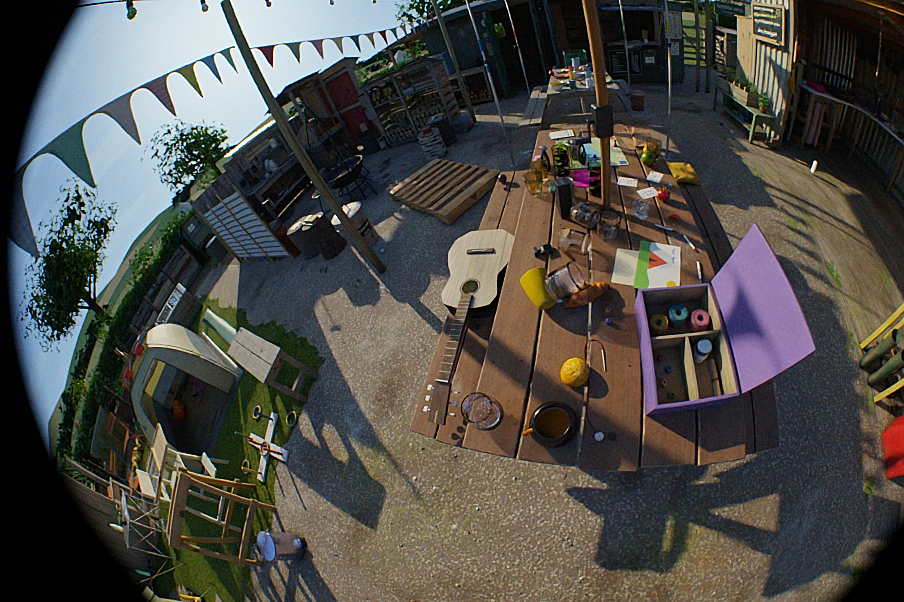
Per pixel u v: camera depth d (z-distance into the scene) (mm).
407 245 2461
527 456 532
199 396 1703
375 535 867
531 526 838
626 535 689
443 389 914
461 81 3910
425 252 2320
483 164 3179
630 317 705
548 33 4174
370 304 2063
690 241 810
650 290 652
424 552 795
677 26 3293
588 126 778
